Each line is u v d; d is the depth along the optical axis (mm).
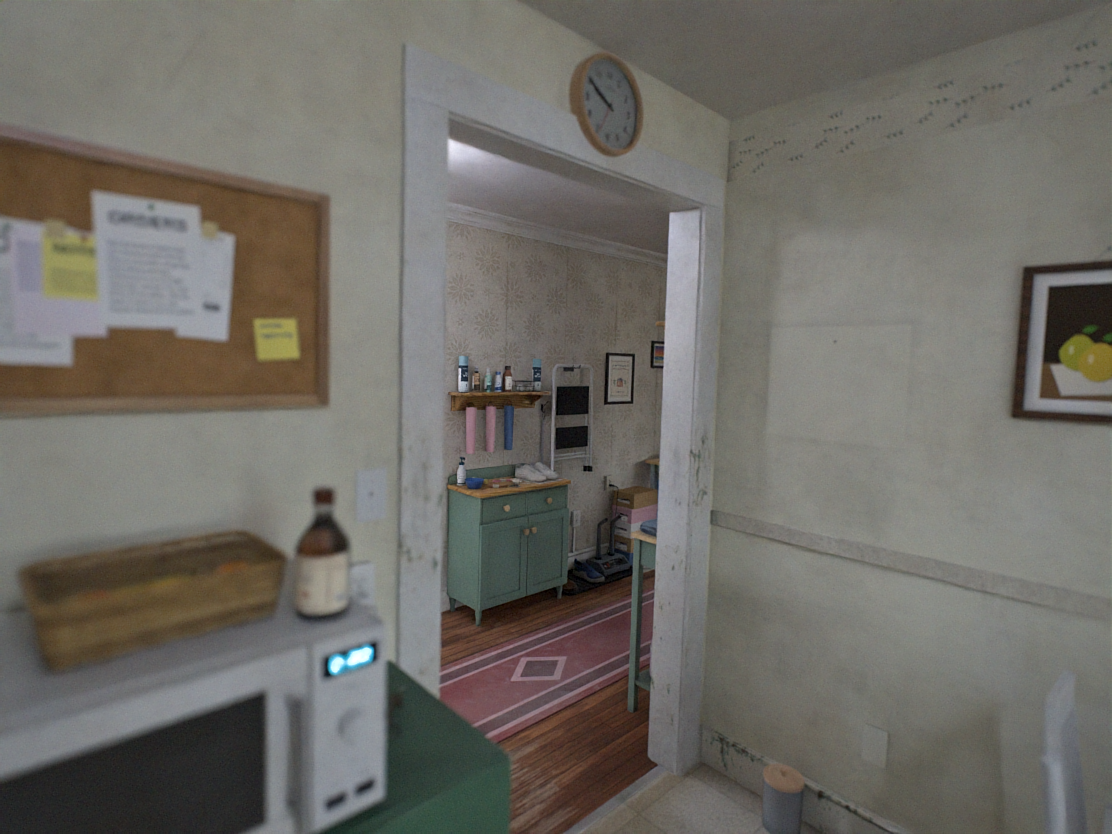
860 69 1785
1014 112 1577
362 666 865
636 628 2601
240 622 857
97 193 944
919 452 1760
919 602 1770
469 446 3616
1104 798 1483
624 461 4742
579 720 2563
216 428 1098
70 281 929
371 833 860
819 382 1968
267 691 777
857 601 1898
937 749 1746
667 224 3790
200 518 1090
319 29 1174
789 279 2033
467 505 3459
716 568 2268
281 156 1142
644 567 4464
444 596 3637
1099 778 1489
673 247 2181
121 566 910
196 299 1047
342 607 896
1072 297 1496
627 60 1772
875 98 1823
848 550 1901
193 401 1049
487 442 3721
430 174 1342
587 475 4459
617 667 3011
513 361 3900
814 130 1957
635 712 2634
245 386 1112
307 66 1163
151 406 1007
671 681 2237
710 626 2293
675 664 2222
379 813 895
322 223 1181
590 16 1554
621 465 4720
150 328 1005
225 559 1010
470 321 3648
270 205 1121
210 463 1095
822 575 1977
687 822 2005
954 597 1705
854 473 1895
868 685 1880
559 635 3348
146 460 1027
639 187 1885
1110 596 1466
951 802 1723
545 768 2253
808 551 2009
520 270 3888
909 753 1800
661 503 2250
